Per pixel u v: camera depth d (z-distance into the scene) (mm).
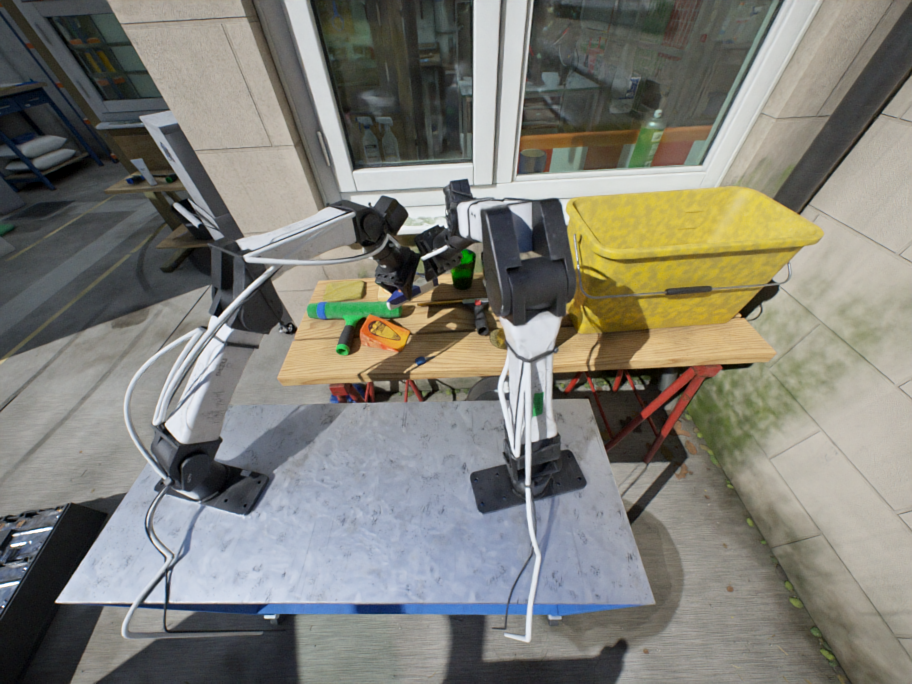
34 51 3673
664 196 798
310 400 1603
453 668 945
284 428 662
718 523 1170
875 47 687
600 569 481
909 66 648
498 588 470
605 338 829
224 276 477
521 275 349
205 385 482
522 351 390
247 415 686
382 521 537
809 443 969
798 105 760
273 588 481
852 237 840
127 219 3100
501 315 366
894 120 750
